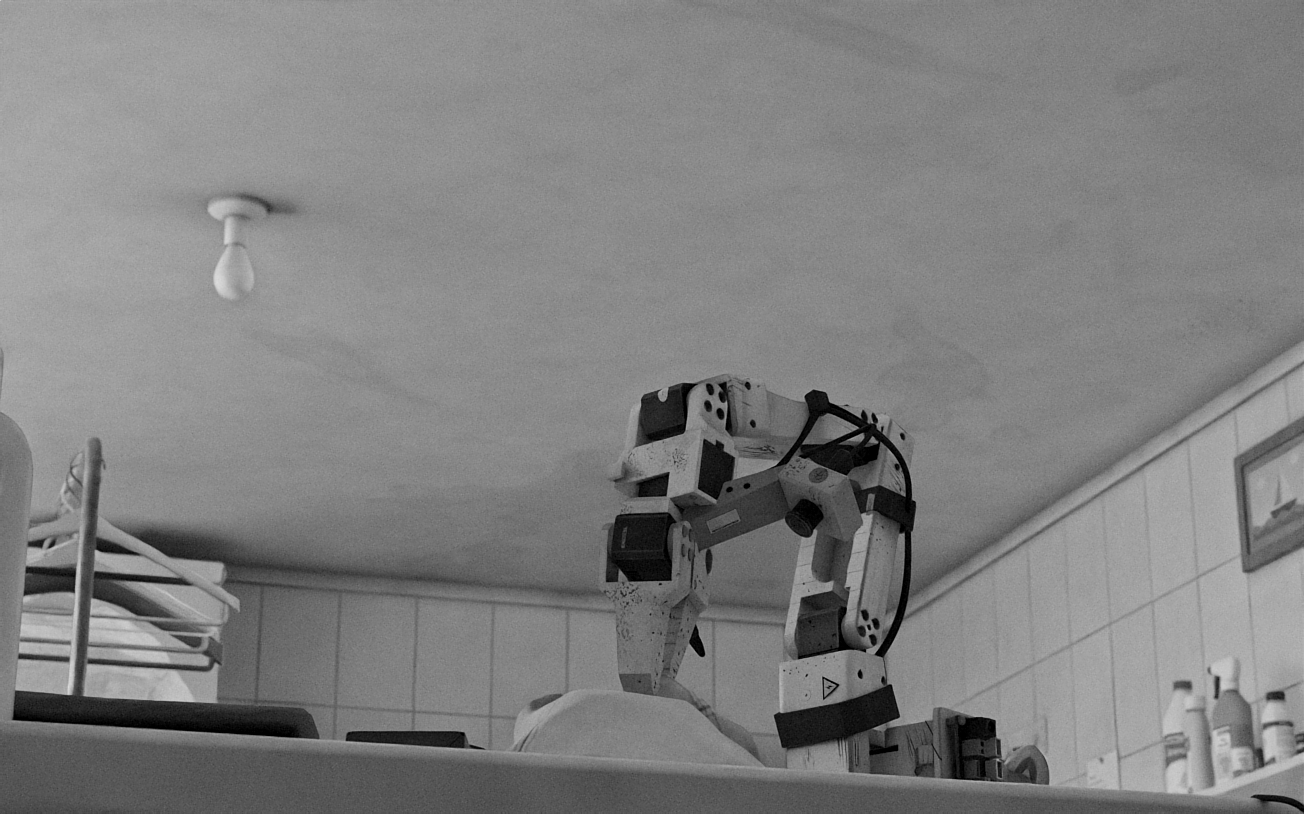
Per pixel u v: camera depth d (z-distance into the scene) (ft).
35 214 14.652
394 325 16.289
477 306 15.974
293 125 13.534
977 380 17.215
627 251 15.133
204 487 19.530
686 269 15.392
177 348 16.695
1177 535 17.950
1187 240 14.946
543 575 21.846
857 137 13.648
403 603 21.947
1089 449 18.588
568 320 16.195
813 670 4.571
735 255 15.185
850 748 4.485
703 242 15.001
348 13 12.359
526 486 19.477
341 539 20.842
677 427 4.400
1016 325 16.249
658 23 12.444
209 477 19.294
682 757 3.864
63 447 18.632
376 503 19.903
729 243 15.014
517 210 14.573
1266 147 13.746
